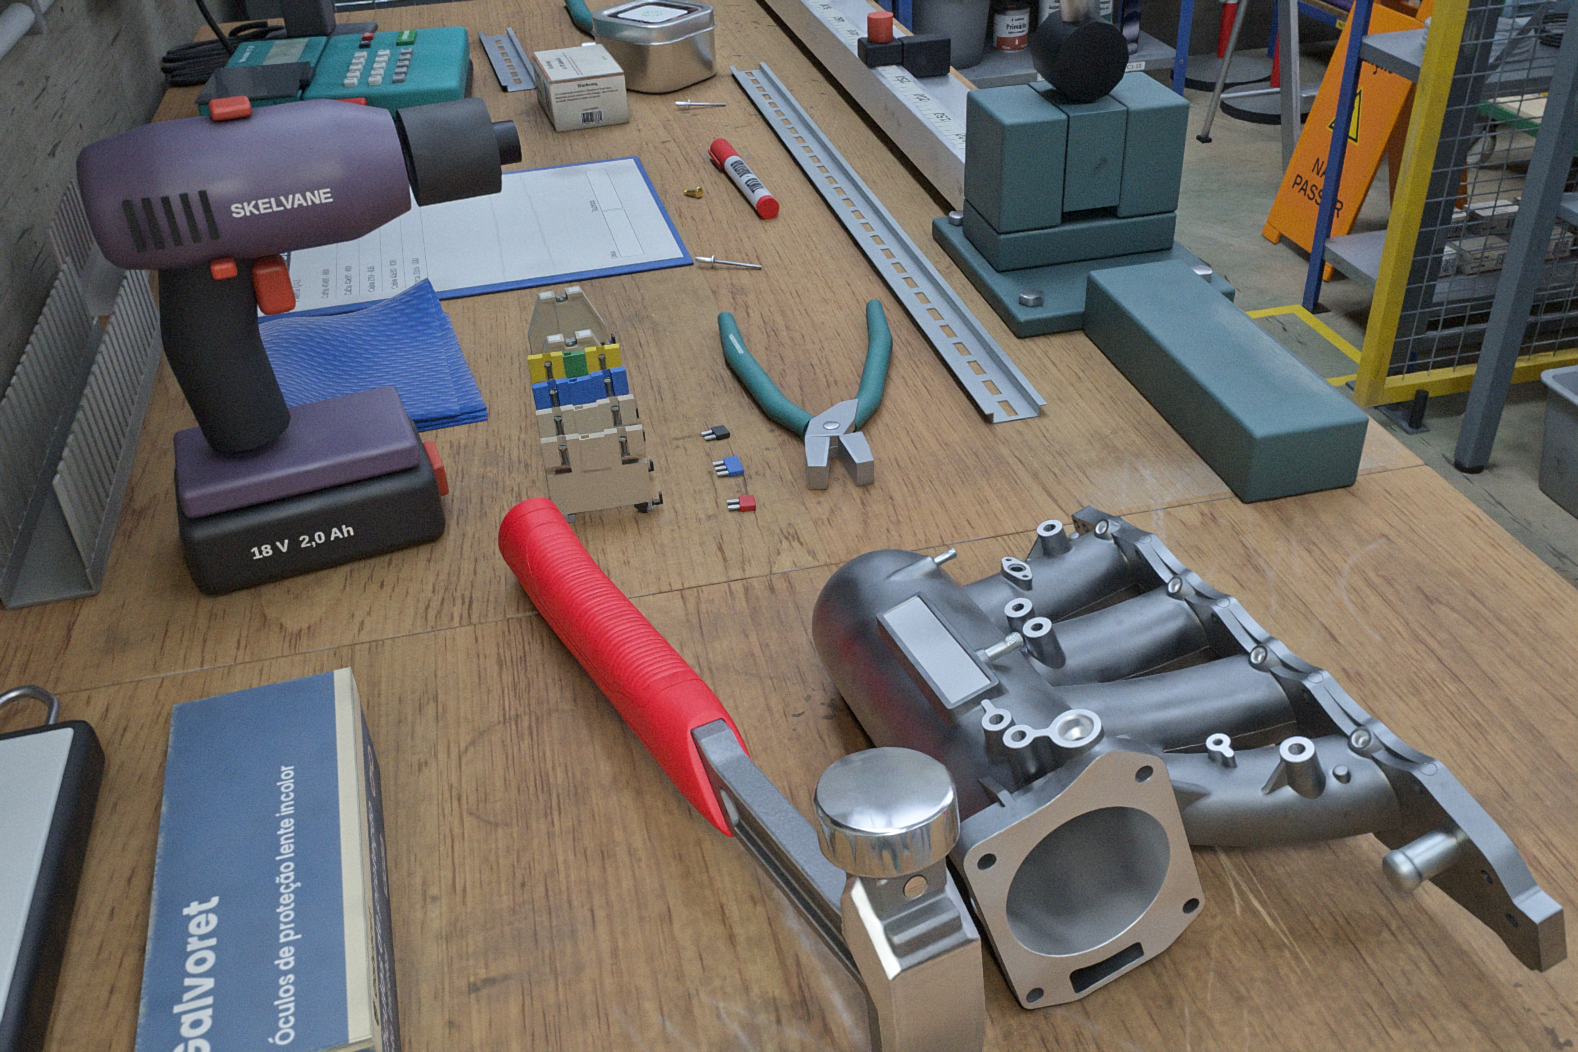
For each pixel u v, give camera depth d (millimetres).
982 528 661
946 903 339
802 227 985
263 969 397
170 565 661
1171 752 476
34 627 624
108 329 744
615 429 659
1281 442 652
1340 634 584
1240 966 447
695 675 484
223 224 561
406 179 589
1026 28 4002
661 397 782
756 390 762
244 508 626
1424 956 447
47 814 487
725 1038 432
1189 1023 430
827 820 326
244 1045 376
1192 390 702
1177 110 840
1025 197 847
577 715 560
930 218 990
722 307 879
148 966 399
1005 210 849
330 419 659
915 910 338
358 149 574
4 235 907
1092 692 479
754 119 1194
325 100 583
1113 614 526
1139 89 861
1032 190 846
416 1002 448
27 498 685
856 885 338
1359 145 2909
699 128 1179
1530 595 602
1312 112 3062
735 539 661
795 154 1092
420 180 592
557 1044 432
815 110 1208
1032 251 868
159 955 402
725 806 443
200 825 445
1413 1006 432
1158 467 700
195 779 463
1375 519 654
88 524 647
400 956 463
